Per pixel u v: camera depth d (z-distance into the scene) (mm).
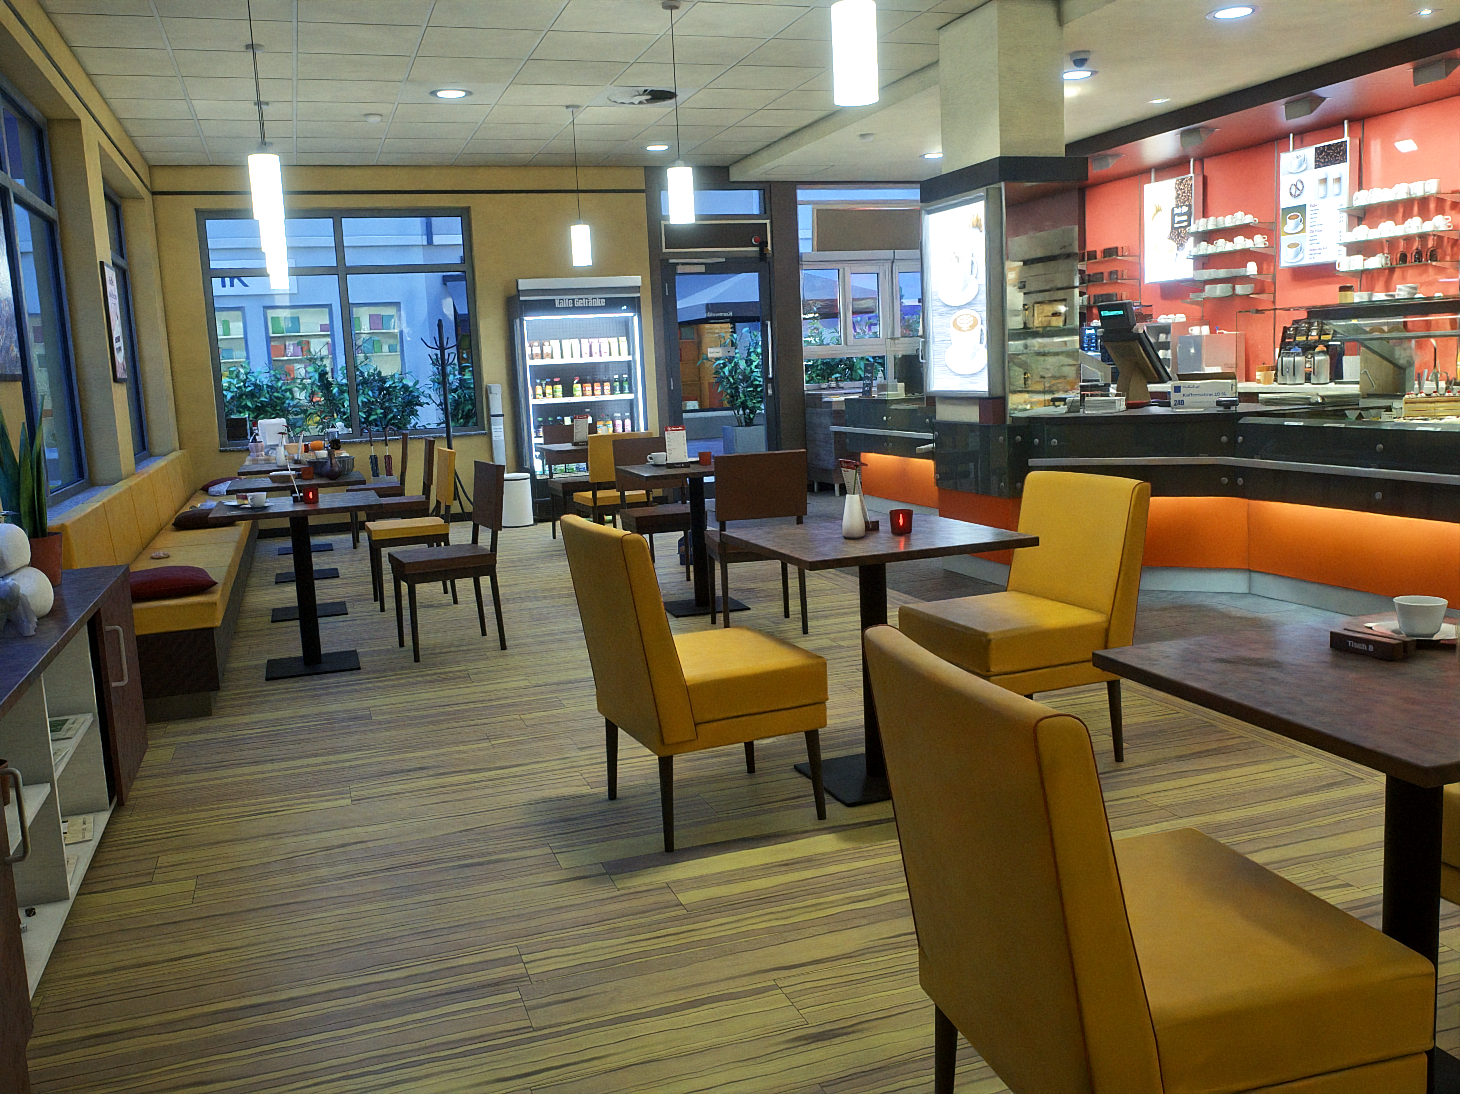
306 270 10597
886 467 10063
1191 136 9244
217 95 7707
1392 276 8945
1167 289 11240
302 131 8938
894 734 1852
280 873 3316
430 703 4967
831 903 2967
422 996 2619
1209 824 3335
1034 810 1462
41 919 2810
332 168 10419
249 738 4599
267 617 6976
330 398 12975
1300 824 3304
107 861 3460
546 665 5511
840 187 11961
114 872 3379
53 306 6651
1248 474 6042
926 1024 2412
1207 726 4177
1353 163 9057
